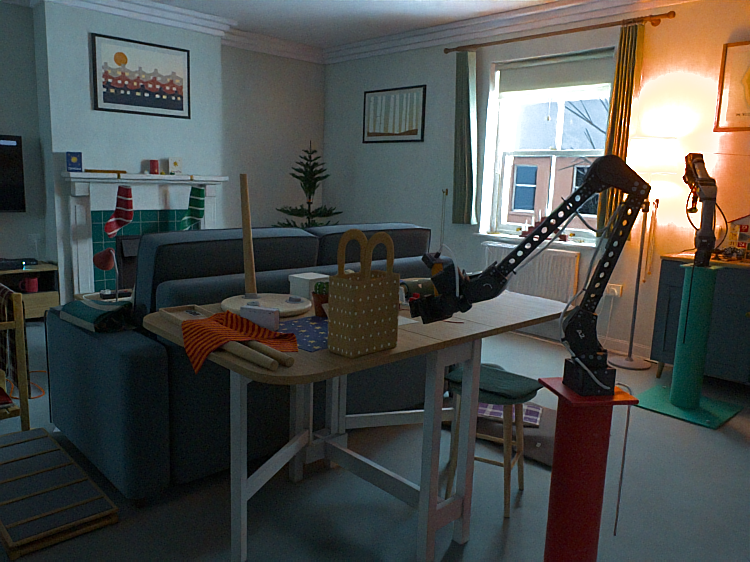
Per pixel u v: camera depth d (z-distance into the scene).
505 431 2.147
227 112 5.699
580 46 4.342
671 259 3.623
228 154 5.769
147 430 2.066
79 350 2.286
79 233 4.613
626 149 4.069
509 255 1.490
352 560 1.899
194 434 2.194
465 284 1.494
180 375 2.126
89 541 1.949
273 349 1.481
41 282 4.760
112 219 4.624
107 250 3.355
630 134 4.013
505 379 2.256
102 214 4.748
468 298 1.498
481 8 4.587
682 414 3.181
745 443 2.875
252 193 6.013
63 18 4.373
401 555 1.932
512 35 4.735
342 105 6.249
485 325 1.910
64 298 4.656
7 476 2.220
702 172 3.262
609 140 4.144
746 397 3.512
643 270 4.159
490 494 2.327
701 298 3.166
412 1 4.467
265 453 2.438
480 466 2.552
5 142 4.385
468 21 4.898
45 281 4.678
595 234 4.565
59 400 2.536
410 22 5.073
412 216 5.676
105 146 4.701
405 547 1.975
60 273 4.610
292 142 6.252
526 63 4.729
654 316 4.133
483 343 4.479
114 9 4.580
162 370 2.075
